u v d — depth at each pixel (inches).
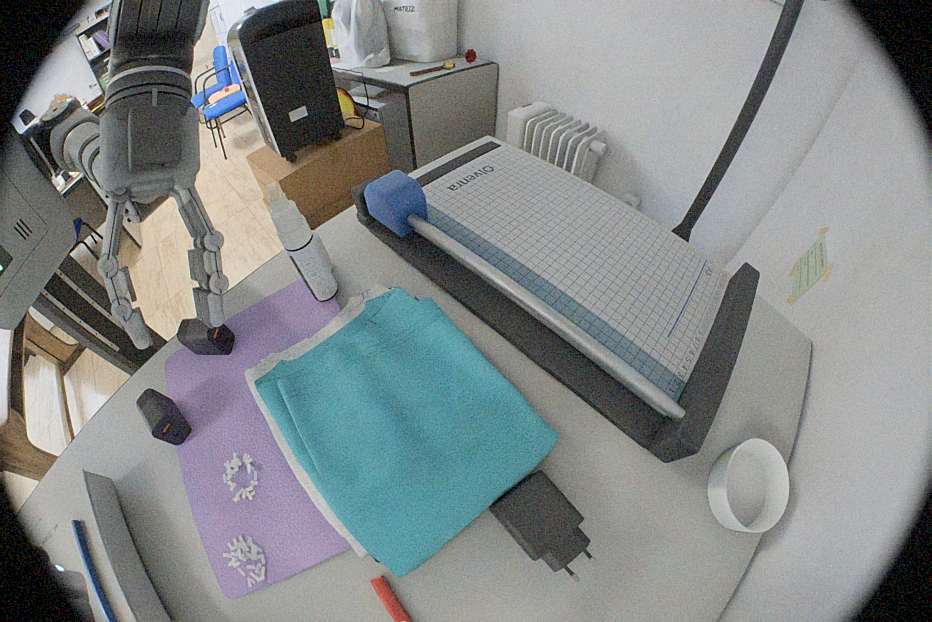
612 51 36.65
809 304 14.11
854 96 13.97
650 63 34.18
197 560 6.92
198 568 6.77
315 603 6.82
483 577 7.58
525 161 17.10
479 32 48.49
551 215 14.51
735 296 10.54
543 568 7.68
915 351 4.58
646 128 41.87
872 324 7.53
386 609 6.93
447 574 7.62
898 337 5.67
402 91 43.65
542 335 11.46
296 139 42.29
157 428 7.81
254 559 7.14
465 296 12.36
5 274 7.68
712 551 7.35
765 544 7.08
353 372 9.37
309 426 8.44
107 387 43.68
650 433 9.42
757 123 28.73
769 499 7.71
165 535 7.14
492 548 8.07
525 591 7.30
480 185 15.71
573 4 34.52
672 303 11.87
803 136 24.66
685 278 12.61
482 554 7.97
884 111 8.76
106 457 8.24
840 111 17.17
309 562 7.41
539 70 47.28
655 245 13.66
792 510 7.01
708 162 37.91
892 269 7.02
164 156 4.81
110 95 3.79
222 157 90.73
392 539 7.18
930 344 3.93
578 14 35.36
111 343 21.89
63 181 43.64
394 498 7.58
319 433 8.41
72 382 42.99
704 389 8.49
